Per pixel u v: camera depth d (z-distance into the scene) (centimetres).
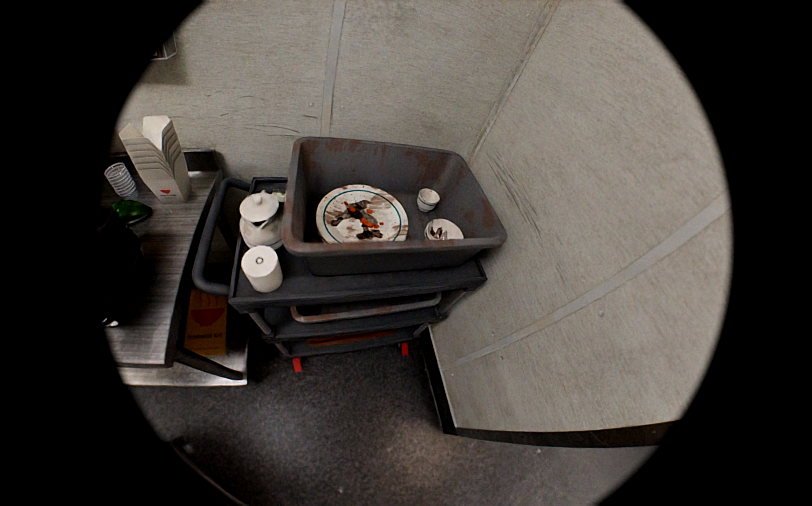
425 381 125.5
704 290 25.8
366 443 98.0
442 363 115.5
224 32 37.9
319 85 56.4
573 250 52.0
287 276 55.2
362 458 93.1
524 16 49.4
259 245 51.6
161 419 70.9
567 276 53.6
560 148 53.7
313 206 70.0
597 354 44.4
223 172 68.2
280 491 73.2
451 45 54.8
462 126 78.2
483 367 84.5
